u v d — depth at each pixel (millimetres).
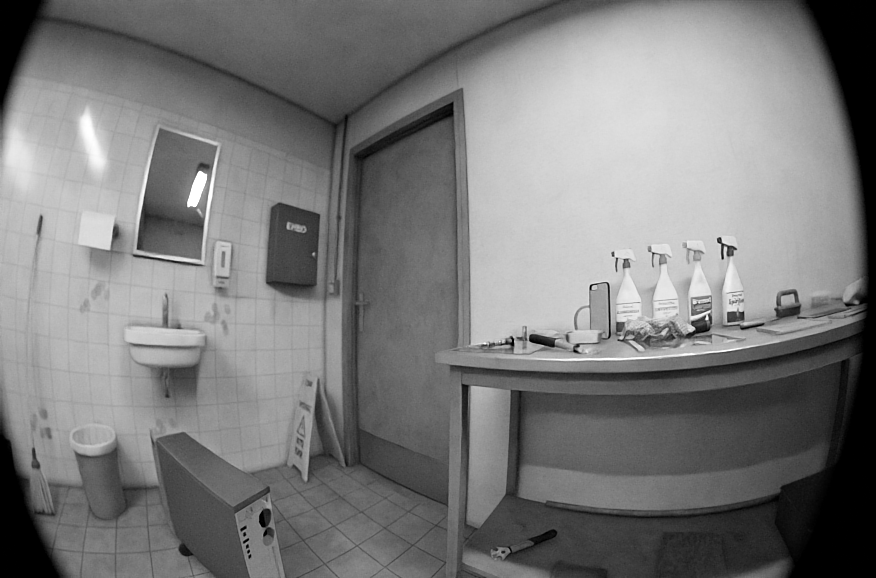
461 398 738
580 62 1094
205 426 1324
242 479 753
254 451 1572
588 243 1061
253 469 1538
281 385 1824
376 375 1866
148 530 630
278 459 1709
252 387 1641
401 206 1850
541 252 1192
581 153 1095
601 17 1008
